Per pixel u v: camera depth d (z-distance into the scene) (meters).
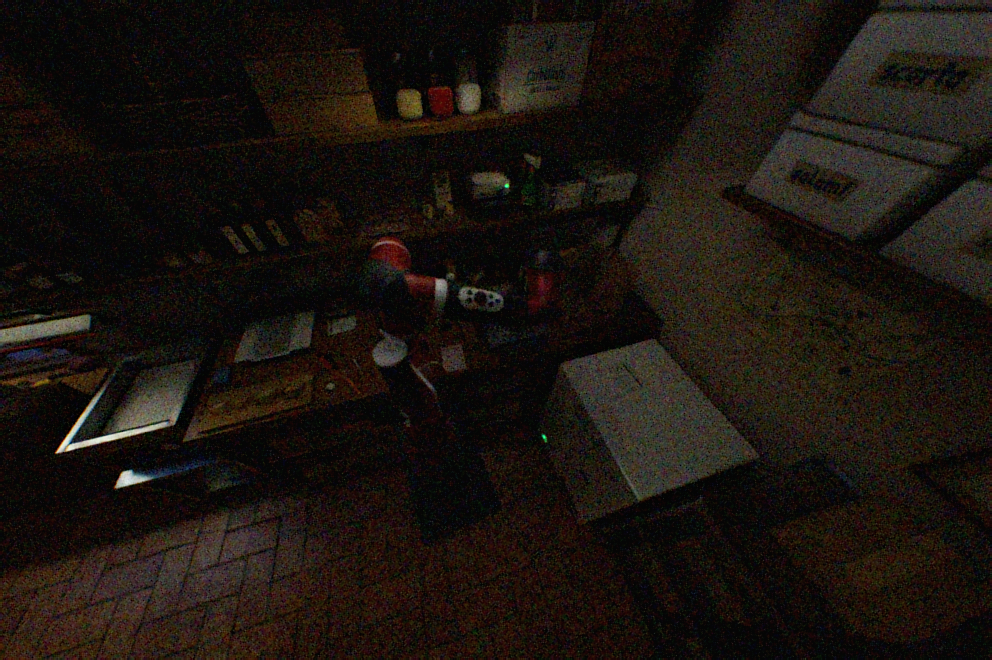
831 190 0.607
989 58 0.424
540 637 1.326
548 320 0.695
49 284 0.964
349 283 1.529
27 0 0.694
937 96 0.470
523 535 1.583
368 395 1.189
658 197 1.286
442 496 1.707
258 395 1.162
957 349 0.633
